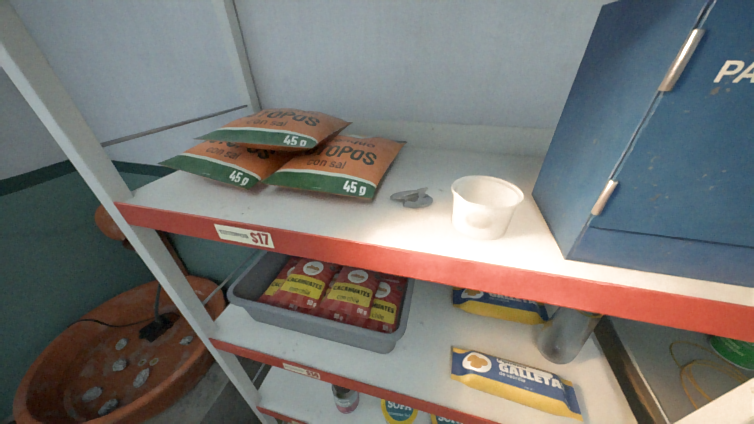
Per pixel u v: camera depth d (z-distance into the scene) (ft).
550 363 1.499
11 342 2.389
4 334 2.342
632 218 0.637
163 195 1.137
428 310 1.811
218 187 1.199
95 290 2.949
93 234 2.865
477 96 1.446
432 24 1.321
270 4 1.463
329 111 1.718
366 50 1.464
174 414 2.377
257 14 1.509
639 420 1.546
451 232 0.887
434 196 1.105
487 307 1.674
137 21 1.721
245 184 1.071
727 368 1.577
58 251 2.612
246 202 1.077
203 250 3.070
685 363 1.613
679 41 0.471
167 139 2.235
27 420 1.953
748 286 0.668
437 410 1.332
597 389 1.383
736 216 0.577
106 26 1.799
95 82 2.096
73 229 2.700
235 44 1.540
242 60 1.605
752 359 1.535
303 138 0.993
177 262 3.229
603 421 1.264
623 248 0.699
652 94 0.517
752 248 0.616
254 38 1.587
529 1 1.182
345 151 1.106
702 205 0.582
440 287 1.984
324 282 1.816
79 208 2.724
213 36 1.645
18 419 1.959
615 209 0.636
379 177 1.048
